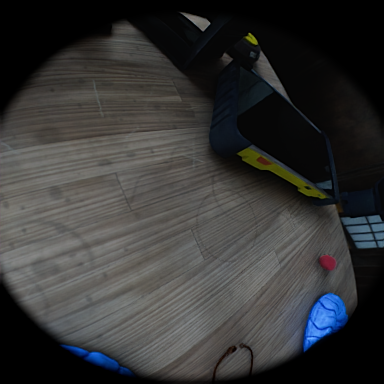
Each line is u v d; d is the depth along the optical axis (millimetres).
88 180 117
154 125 153
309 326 199
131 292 115
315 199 253
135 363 103
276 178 232
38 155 104
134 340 108
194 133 175
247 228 184
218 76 219
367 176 987
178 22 196
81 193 113
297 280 213
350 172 1058
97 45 139
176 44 177
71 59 125
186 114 175
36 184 101
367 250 1032
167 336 120
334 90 957
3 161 92
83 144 120
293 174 191
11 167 94
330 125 1057
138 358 106
